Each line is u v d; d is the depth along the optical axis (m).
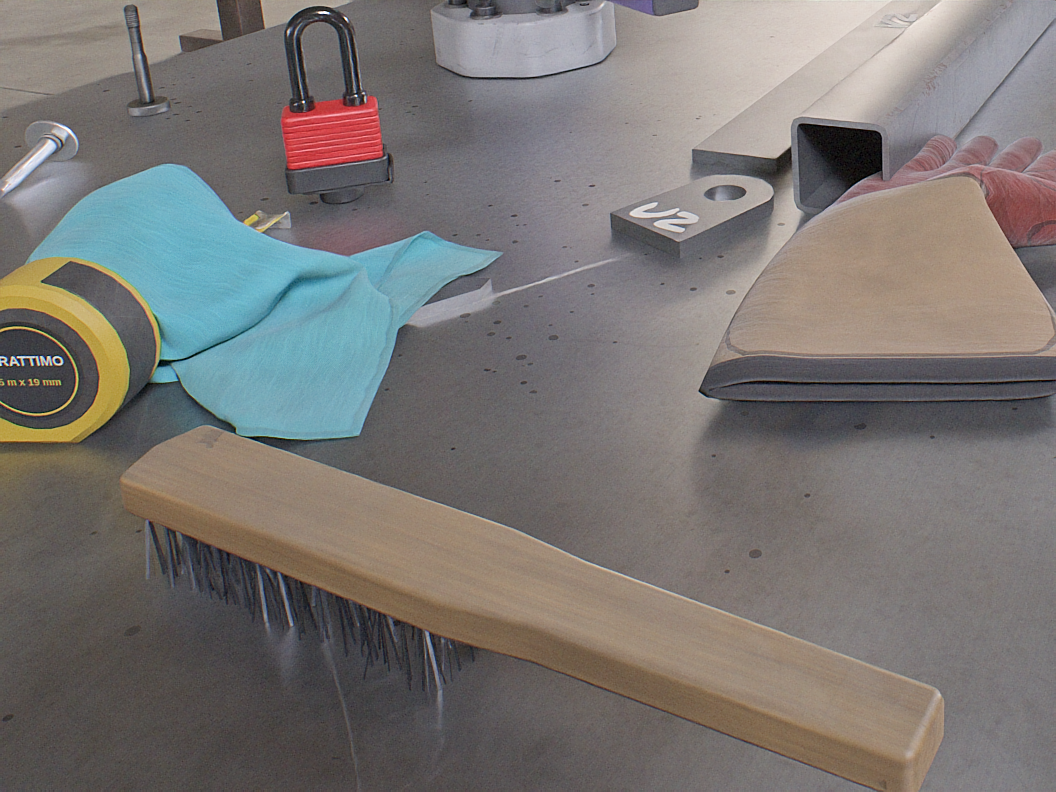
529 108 0.881
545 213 0.697
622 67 0.979
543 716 0.348
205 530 0.379
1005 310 0.539
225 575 0.392
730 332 0.530
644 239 0.655
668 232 0.646
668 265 0.630
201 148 0.807
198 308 0.522
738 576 0.404
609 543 0.420
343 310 0.556
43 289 0.462
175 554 0.417
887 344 0.517
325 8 0.691
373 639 0.369
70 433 0.477
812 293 0.552
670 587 0.399
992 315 0.536
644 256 0.641
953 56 0.791
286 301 0.584
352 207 0.708
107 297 0.476
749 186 0.707
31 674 0.366
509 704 0.353
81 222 0.532
